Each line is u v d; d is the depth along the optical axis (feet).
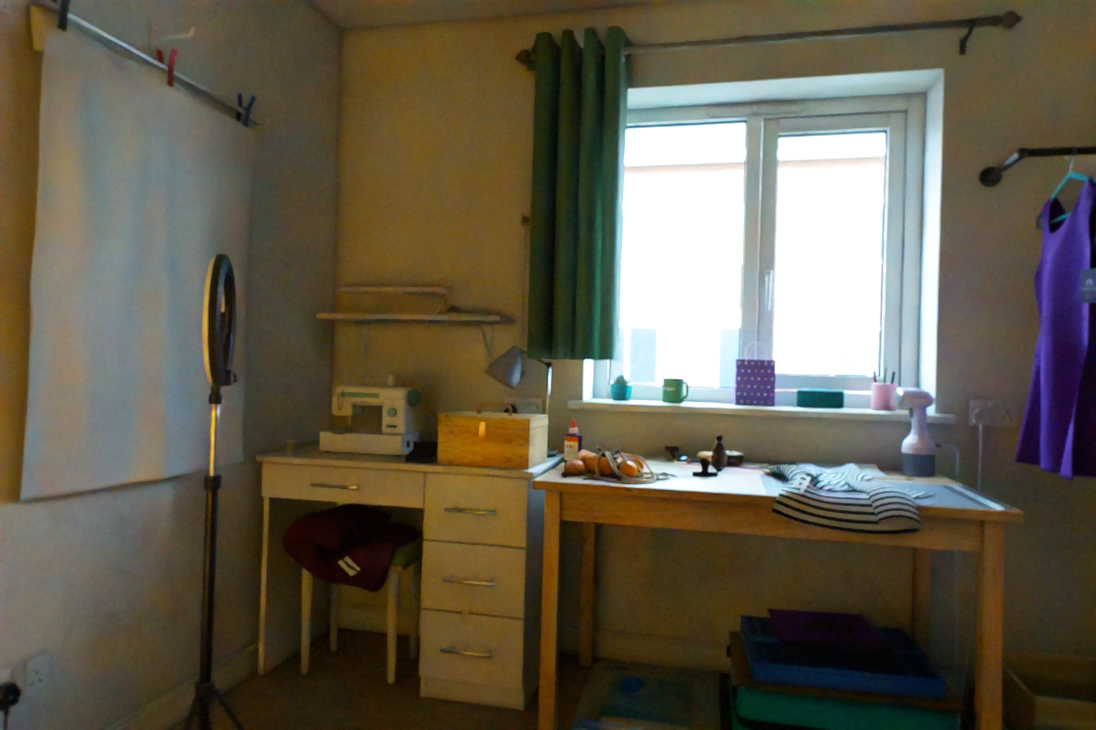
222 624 7.682
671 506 6.436
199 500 7.287
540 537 7.935
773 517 6.241
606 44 8.406
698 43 8.344
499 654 7.413
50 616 5.706
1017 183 7.908
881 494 5.886
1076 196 7.782
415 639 8.582
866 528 5.811
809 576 8.331
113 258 5.945
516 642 7.374
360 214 9.656
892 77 8.347
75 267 5.604
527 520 7.394
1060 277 6.873
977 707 5.910
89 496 6.020
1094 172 7.748
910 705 6.182
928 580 7.743
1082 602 7.722
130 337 6.197
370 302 9.607
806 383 9.061
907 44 8.173
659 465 7.827
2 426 5.284
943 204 8.068
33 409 5.377
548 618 6.631
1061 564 7.769
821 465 8.050
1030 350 7.858
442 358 9.369
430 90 9.454
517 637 7.372
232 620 7.839
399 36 9.561
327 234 9.503
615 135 8.338
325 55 9.360
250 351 8.009
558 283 8.445
